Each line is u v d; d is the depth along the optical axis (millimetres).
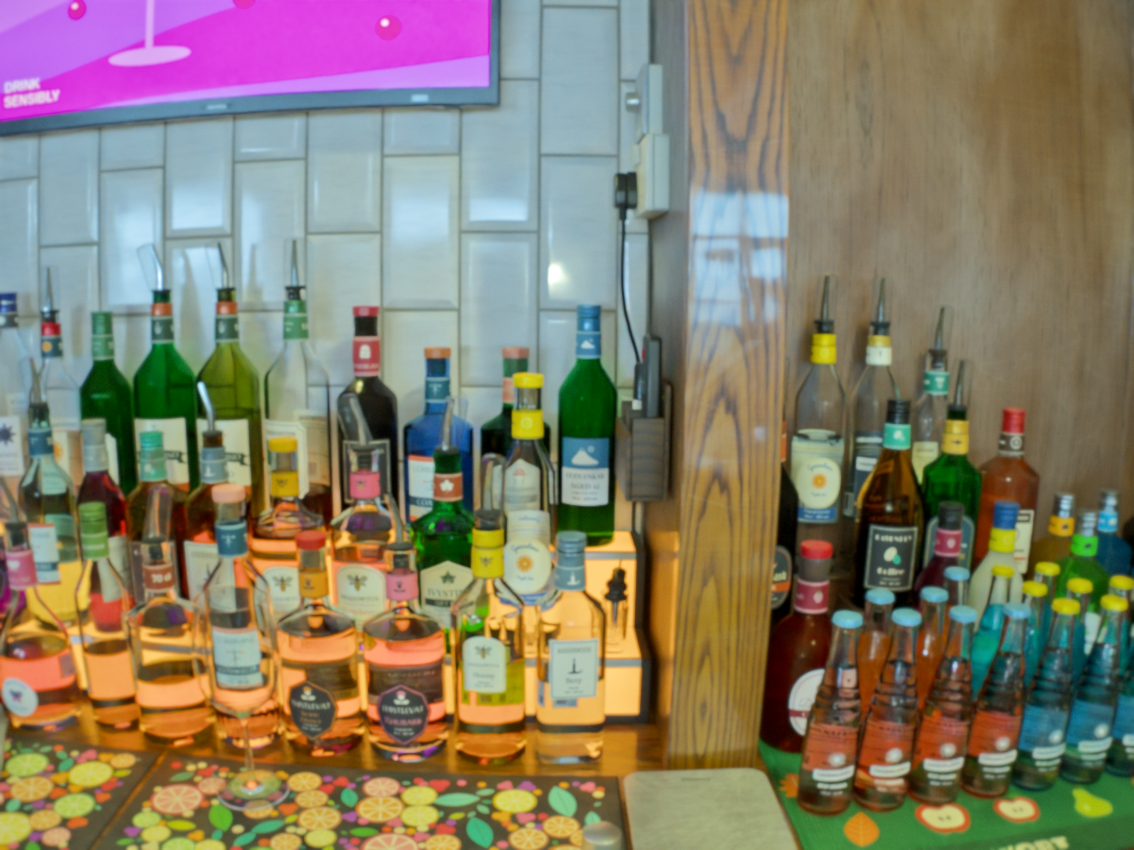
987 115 1099
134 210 1115
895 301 1142
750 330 827
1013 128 1102
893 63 1089
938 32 1081
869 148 1108
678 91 873
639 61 1089
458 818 816
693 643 877
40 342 1081
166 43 1028
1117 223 1123
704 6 776
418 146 1107
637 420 926
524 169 1112
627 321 1098
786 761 921
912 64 1089
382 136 1107
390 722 915
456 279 1137
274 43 1032
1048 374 1159
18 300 1132
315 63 1040
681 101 855
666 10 942
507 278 1134
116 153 1100
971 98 1096
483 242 1127
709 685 885
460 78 1047
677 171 892
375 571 999
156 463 1008
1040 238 1127
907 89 1095
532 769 916
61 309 1135
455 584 999
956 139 1105
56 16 1014
